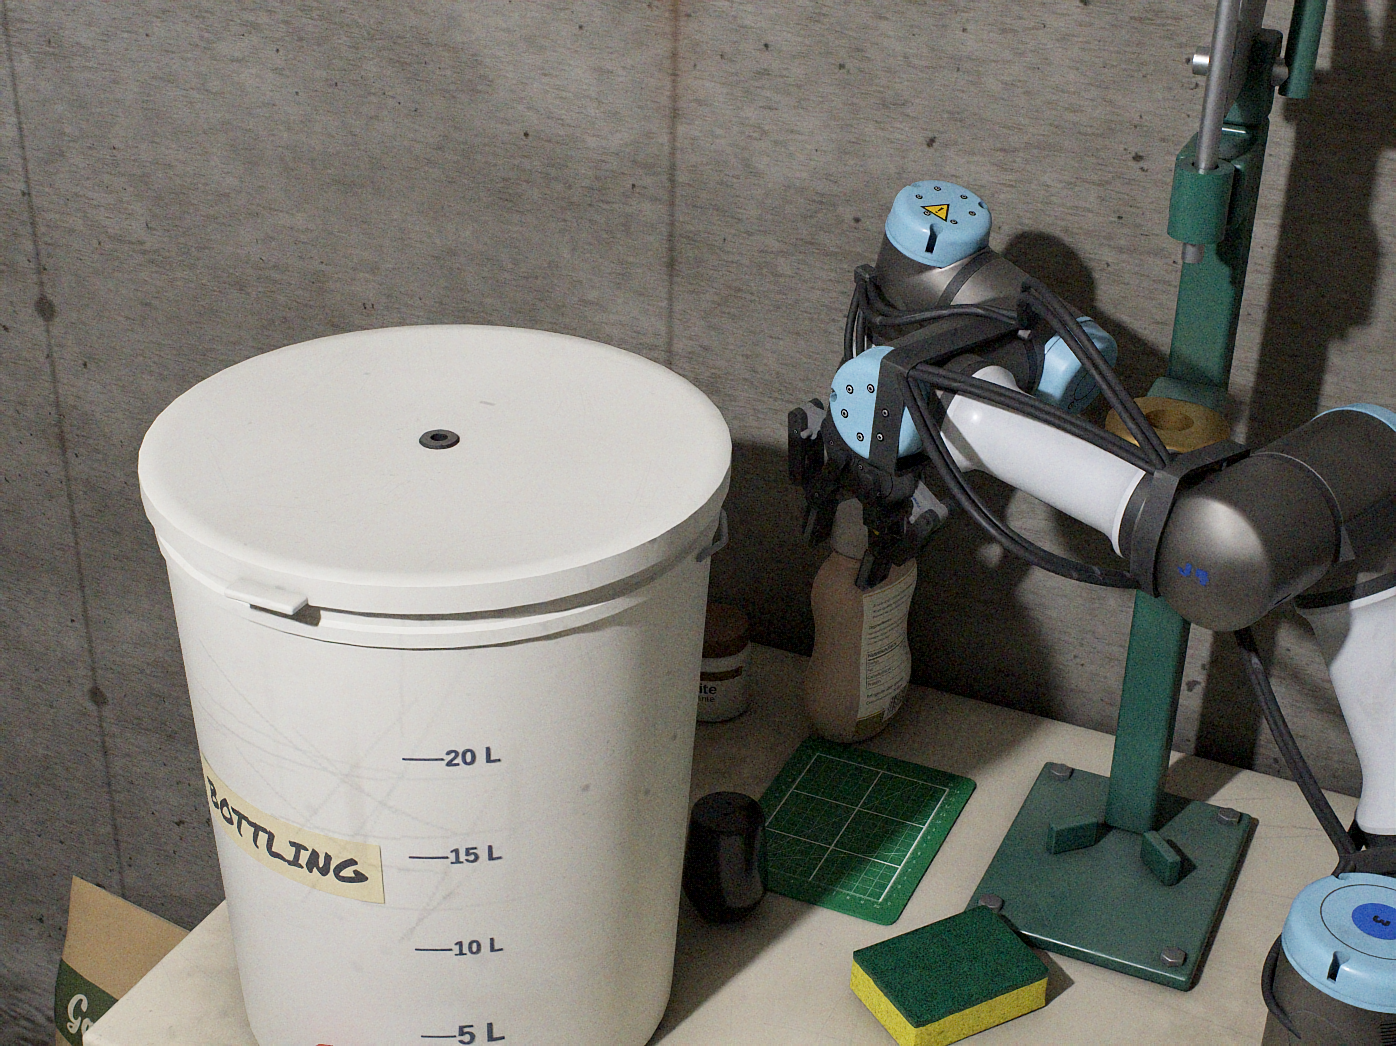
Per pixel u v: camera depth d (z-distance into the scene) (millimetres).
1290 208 1359
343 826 1088
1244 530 1039
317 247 1706
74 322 1855
